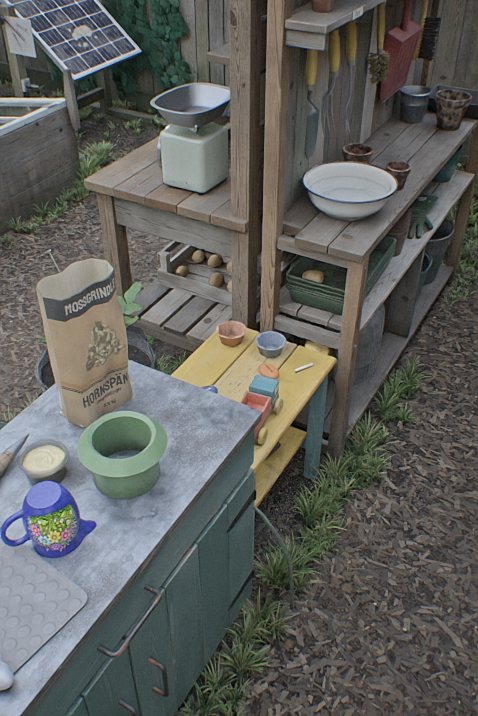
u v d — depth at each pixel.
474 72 3.900
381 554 2.180
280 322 2.243
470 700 1.830
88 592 1.237
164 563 1.392
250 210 2.078
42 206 3.904
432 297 3.119
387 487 2.390
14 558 1.286
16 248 3.622
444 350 2.974
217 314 2.601
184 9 4.564
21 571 1.265
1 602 1.216
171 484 1.429
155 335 2.601
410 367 2.859
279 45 1.738
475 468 2.457
